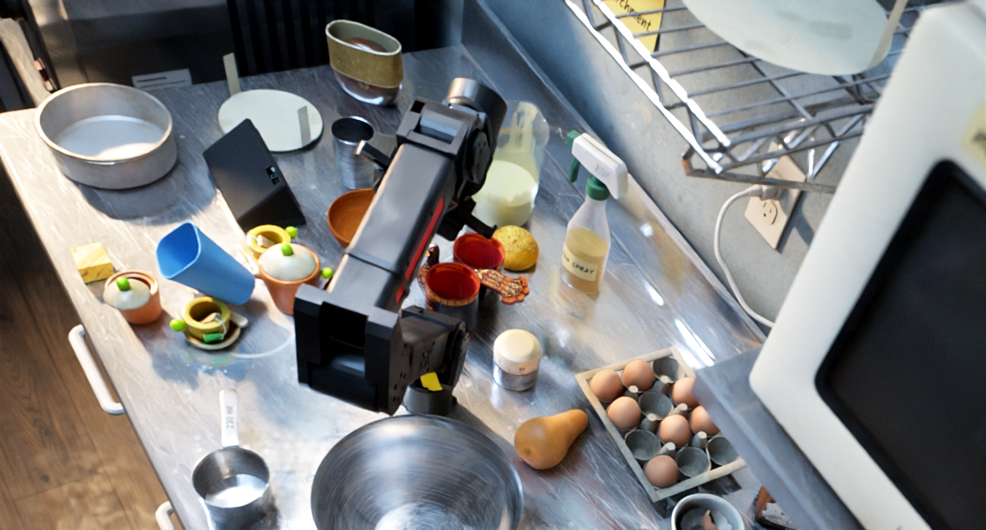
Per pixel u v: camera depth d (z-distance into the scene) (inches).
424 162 32.31
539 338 49.16
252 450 39.18
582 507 44.15
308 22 57.68
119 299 41.43
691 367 50.74
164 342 43.35
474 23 58.59
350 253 30.23
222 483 40.18
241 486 40.32
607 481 45.31
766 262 47.18
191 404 41.96
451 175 33.00
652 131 50.65
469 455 41.19
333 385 31.41
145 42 53.11
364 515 40.40
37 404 78.37
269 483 38.92
